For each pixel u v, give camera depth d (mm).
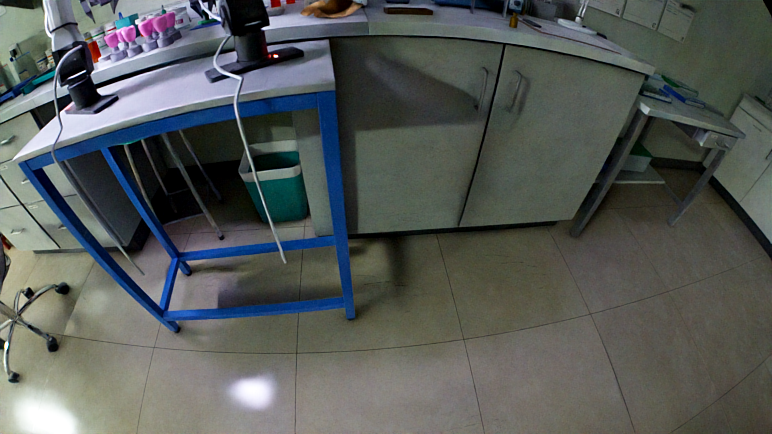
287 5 915
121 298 1095
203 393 868
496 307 1106
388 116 836
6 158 692
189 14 984
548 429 777
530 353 970
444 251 1296
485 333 1036
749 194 1309
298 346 1010
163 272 1203
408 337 1037
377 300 1139
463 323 1067
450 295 1150
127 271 1196
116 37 572
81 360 873
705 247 1261
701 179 1131
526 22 757
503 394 878
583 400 825
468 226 1226
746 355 768
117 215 1110
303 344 1016
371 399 889
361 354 995
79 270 1180
